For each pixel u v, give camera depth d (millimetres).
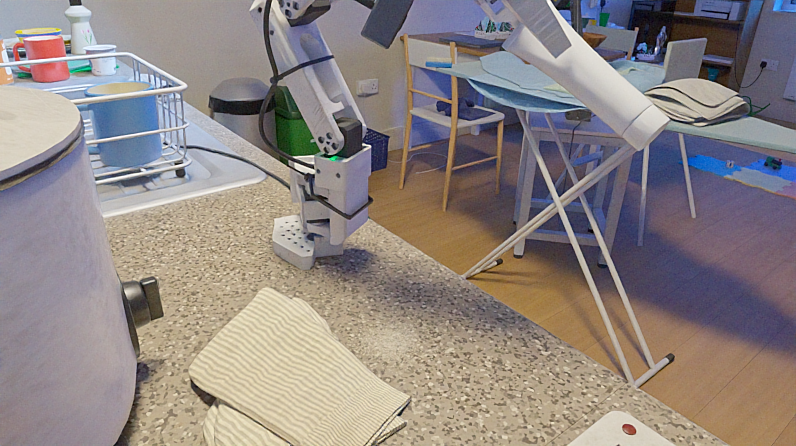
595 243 2268
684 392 1646
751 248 2509
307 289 488
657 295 2131
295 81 456
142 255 533
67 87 1165
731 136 1202
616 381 390
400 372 394
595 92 366
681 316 2006
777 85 4681
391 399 360
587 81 368
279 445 317
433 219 2696
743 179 3306
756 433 1501
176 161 715
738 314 2025
